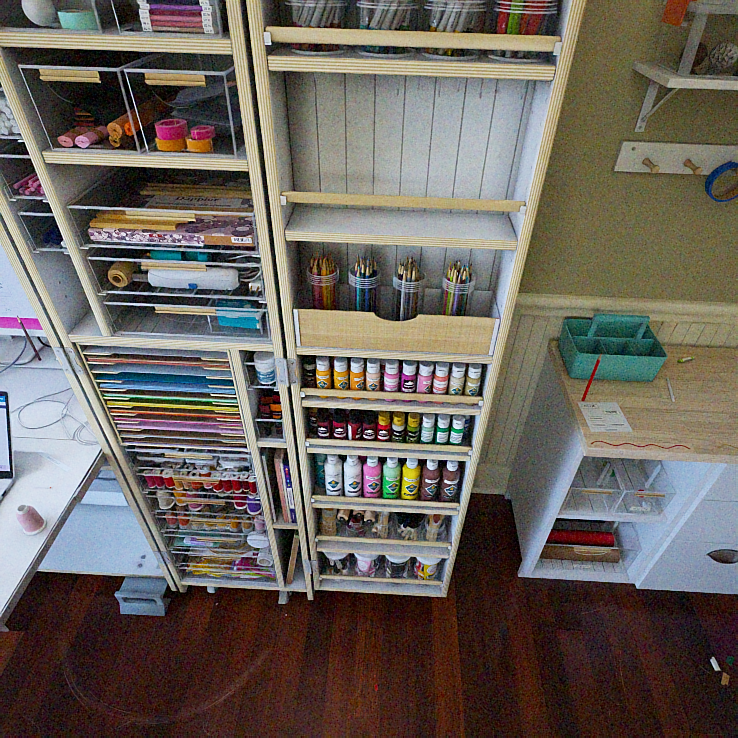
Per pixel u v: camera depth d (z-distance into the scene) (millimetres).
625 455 1257
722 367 1505
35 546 1058
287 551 1680
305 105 825
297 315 964
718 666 1609
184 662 1582
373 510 1359
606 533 1794
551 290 1501
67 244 889
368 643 1638
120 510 1878
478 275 1009
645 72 1065
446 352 1006
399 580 1597
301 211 916
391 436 1197
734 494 1367
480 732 1459
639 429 1300
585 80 1149
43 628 1650
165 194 1008
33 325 1442
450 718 1484
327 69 697
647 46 1102
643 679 1576
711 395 1408
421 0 728
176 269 914
